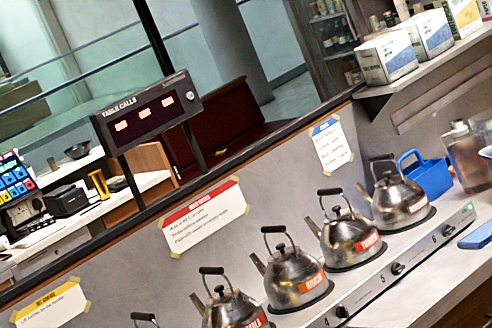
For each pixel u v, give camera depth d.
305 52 8.099
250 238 3.215
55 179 5.659
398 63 3.441
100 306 2.883
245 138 8.153
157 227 3.012
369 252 2.987
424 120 3.727
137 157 5.755
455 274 2.839
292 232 3.319
